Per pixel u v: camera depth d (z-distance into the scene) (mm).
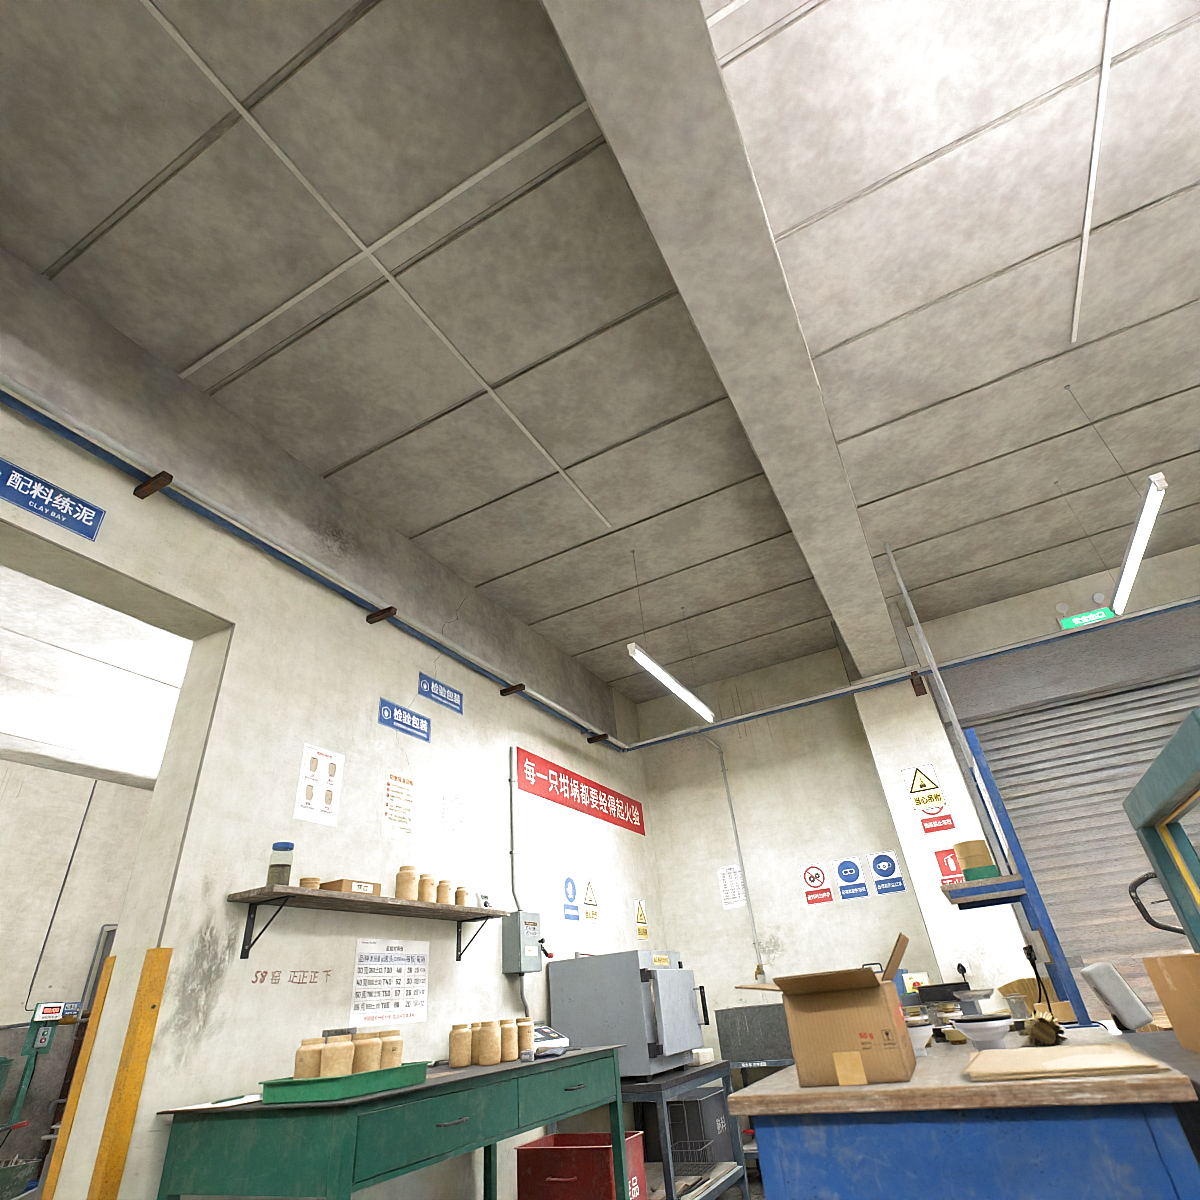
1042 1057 1180
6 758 5660
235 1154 1655
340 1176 1503
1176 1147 944
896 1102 1086
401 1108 1700
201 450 2630
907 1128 1089
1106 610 4508
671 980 3389
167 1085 1852
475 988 3044
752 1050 4032
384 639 3242
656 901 5060
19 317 2157
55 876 5750
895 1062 1158
